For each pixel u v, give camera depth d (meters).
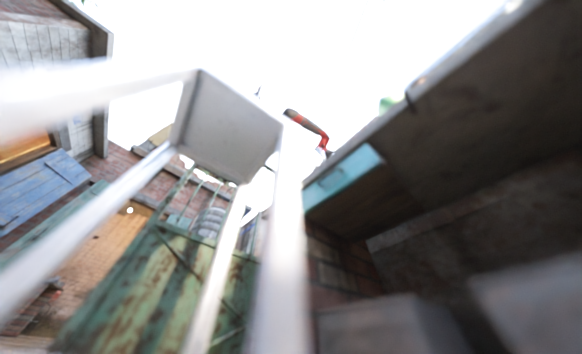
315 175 0.657
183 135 0.601
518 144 0.515
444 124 0.483
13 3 1.153
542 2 0.291
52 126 1.799
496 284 0.197
